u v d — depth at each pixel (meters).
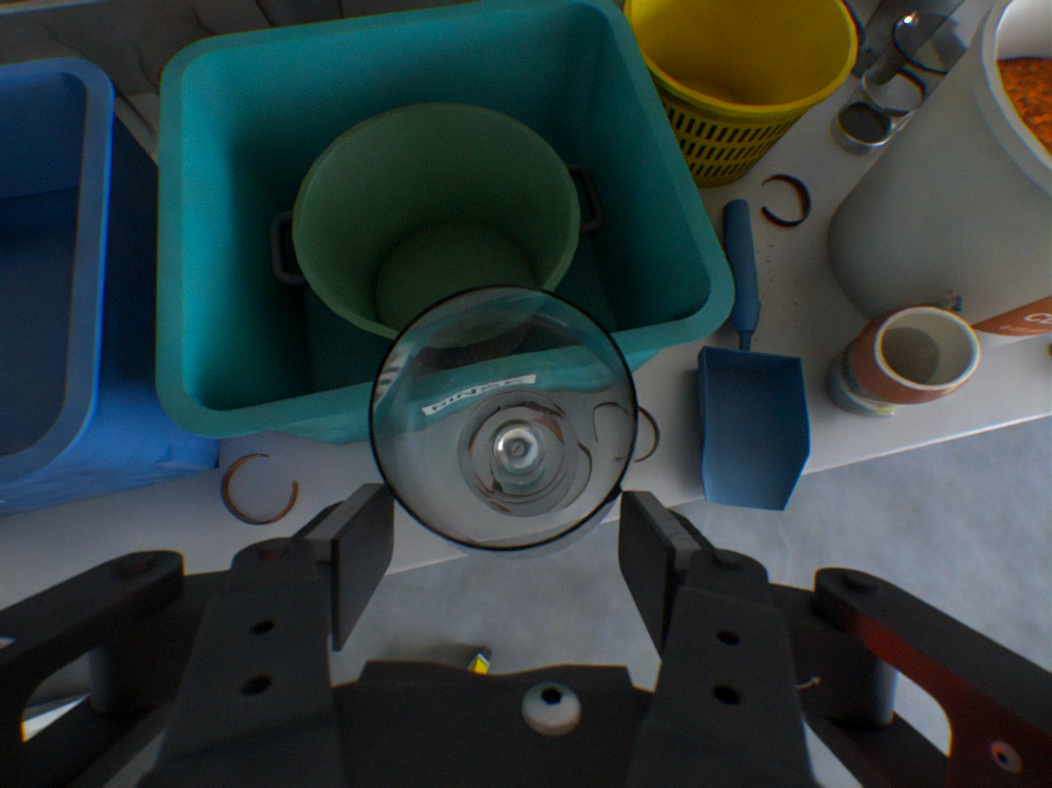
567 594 1.185
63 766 0.057
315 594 0.055
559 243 0.386
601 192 0.444
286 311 0.421
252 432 0.262
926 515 1.269
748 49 0.531
